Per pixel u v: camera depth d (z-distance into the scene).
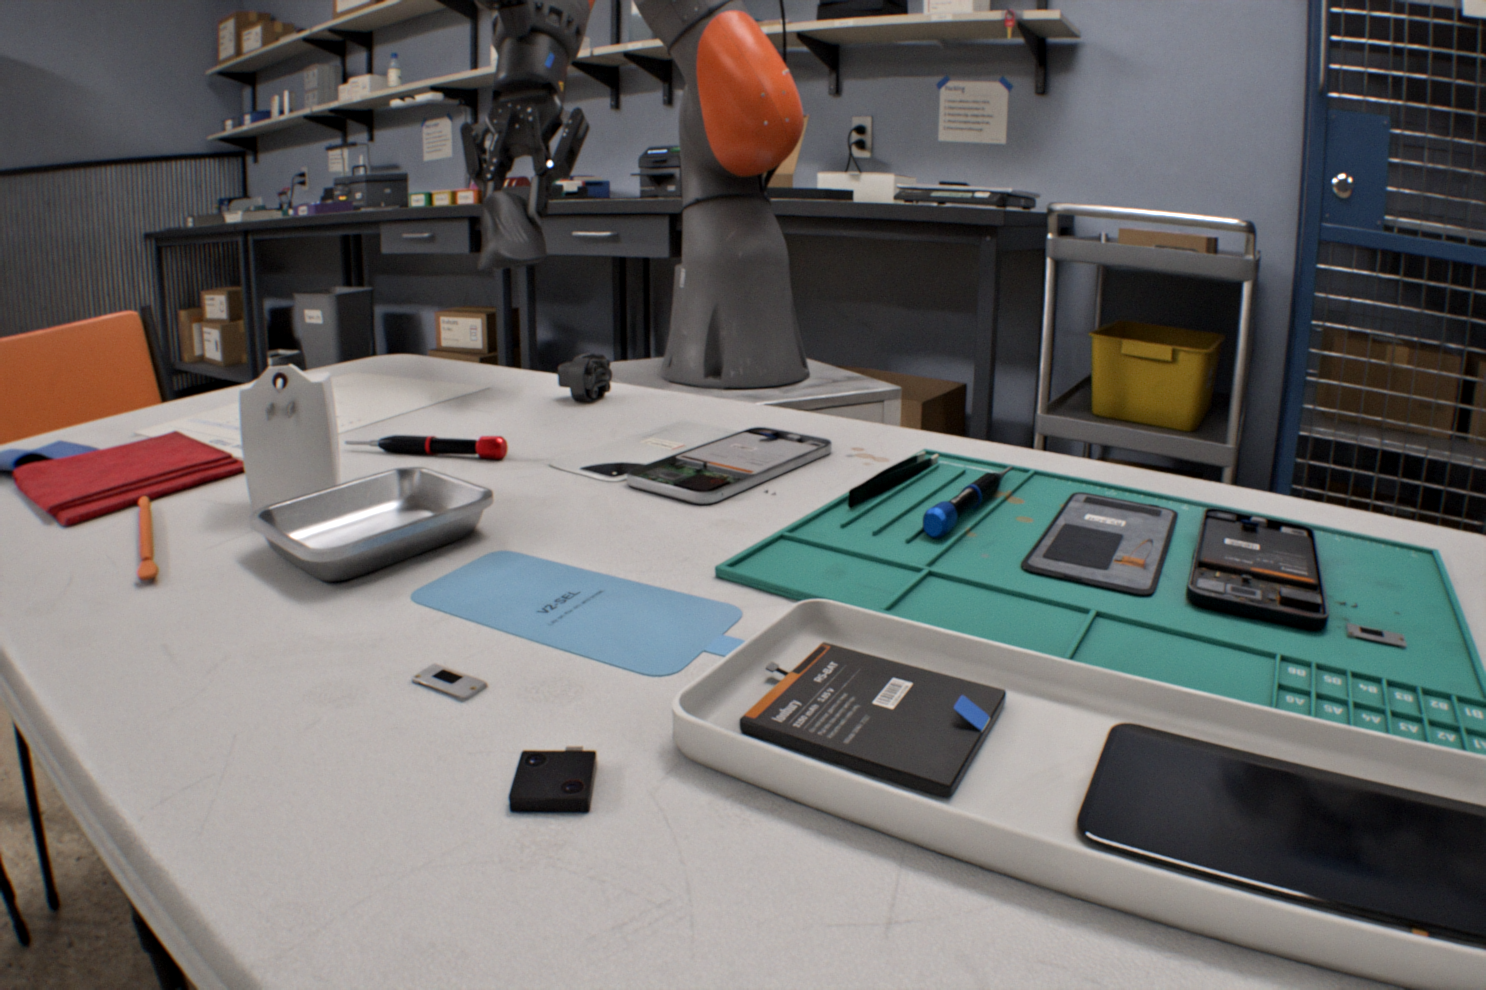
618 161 3.236
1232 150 2.161
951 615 0.393
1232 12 2.072
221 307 4.281
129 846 0.236
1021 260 2.545
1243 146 2.143
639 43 2.747
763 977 0.206
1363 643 0.361
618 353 3.309
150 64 4.075
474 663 0.347
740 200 1.352
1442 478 2.030
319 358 3.755
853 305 2.864
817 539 0.478
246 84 4.470
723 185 1.352
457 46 3.566
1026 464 0.633
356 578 0.420
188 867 0.221
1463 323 1.925
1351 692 0.316
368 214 2.983
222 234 3.746
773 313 1.339
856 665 0.337
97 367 1.167
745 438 0.653
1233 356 2.280
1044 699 0.324
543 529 0.491
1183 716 0.302
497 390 0.843
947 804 0.266
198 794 0.252
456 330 3.211
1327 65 1.466
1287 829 0.241
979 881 0.238
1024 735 0.302
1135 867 0.216
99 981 1.005
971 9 2.234
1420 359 1.657
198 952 0.218
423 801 0.263
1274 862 0.227
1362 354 1.719
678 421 0.731
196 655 0.336
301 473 0.501
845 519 0.508
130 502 0.505
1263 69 2.067
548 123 0.826
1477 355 1.690
